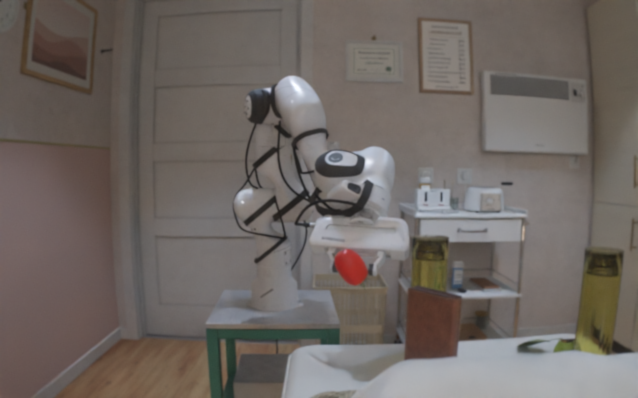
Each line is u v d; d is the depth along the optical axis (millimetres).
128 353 2299
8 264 1493
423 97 2403
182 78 2474
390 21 2369
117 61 2388
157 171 2530
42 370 1666
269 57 2478
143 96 2482
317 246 918
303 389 755
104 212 2368
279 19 2460
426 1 2358
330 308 1463
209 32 2466
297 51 2461
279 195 1412
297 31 2452
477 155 2427
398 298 2411
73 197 2022
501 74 2306
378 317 2390
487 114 2325
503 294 2033
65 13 1800
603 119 2261
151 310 2583
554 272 2480
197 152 2508
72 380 1894
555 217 2454
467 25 2356
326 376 804
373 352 917
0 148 1440
